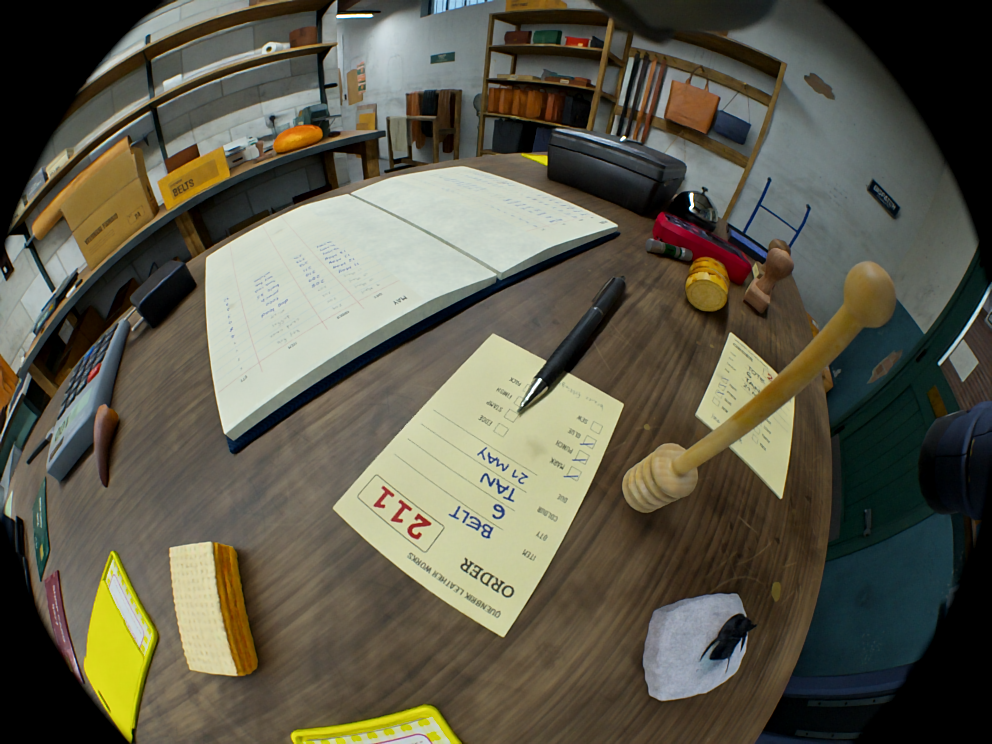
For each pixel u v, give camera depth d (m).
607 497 0.104
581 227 0.221
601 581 0.085
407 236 0.190
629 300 0.184
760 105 0.825
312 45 0.653
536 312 0.164
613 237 0.246
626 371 0.144
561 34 1.195
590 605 0.080
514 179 0.337
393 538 0.088
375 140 1.076
